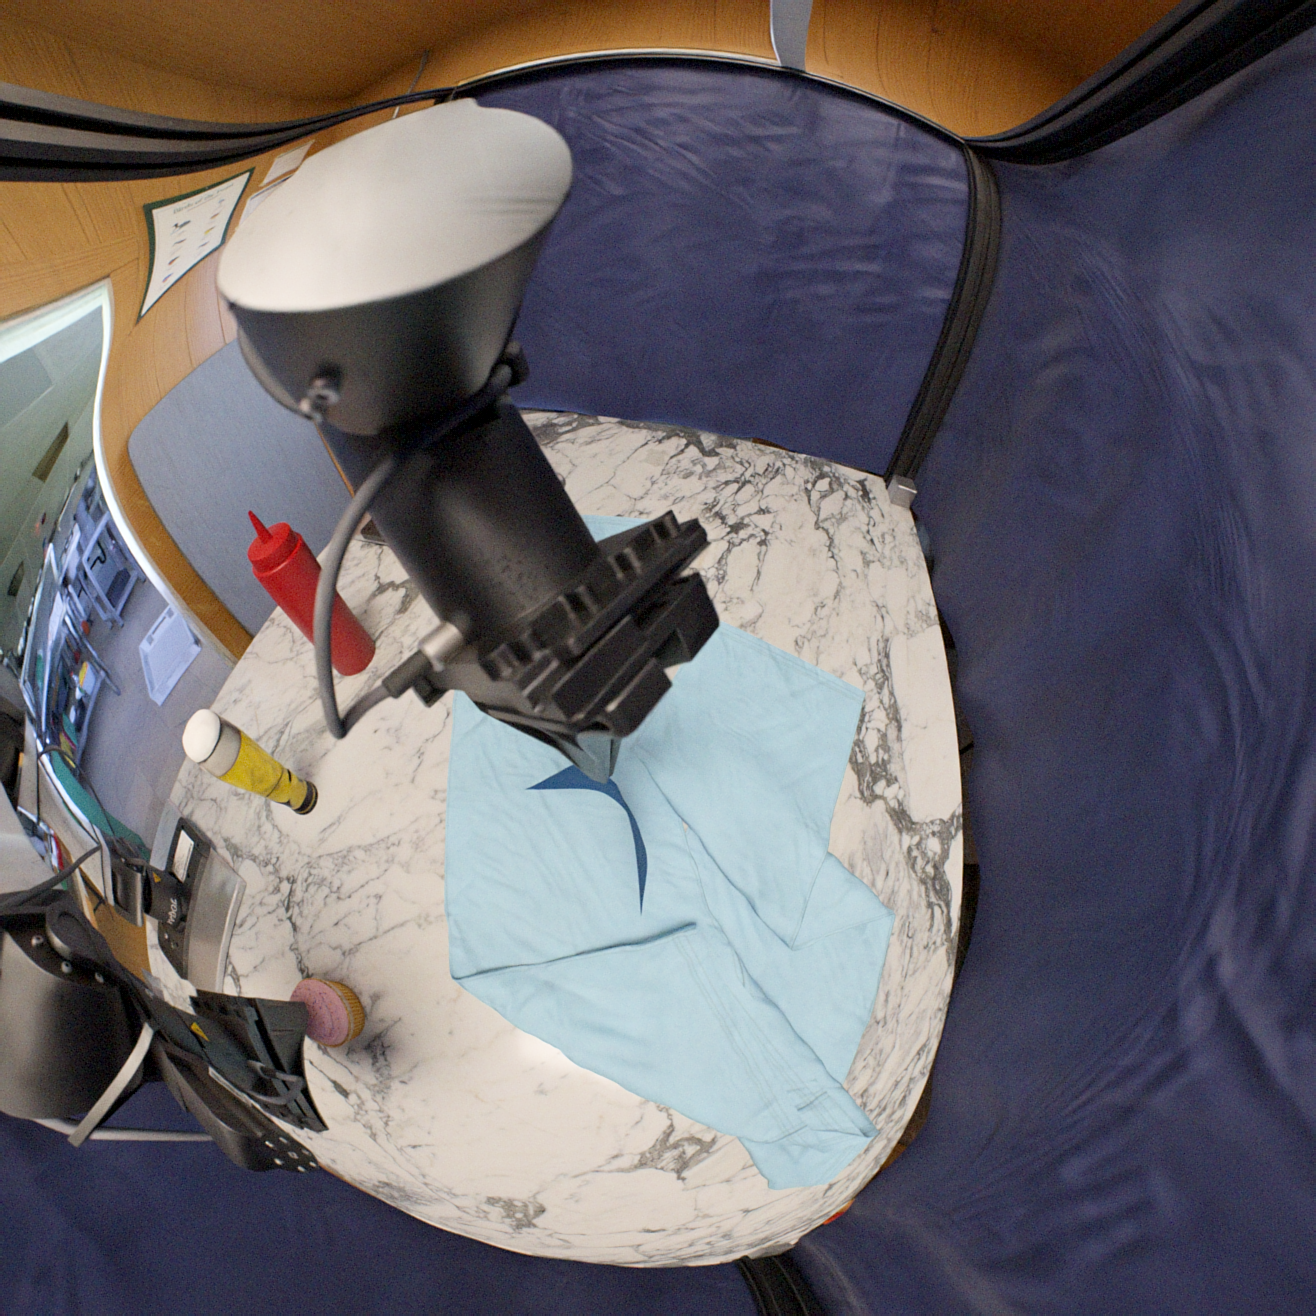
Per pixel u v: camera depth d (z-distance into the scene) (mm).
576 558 118
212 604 897
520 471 106
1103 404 173
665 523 125
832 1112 174
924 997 240
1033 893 217
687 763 350
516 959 266
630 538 125
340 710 376
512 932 278
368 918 271
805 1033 234
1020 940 203
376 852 304
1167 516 120
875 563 523
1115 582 194
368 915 272
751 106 206
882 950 268
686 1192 144
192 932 202
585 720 91
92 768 895
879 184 269
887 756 370
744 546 525
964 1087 143
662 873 309
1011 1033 140
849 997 248
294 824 306
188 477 647
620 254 475
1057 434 252
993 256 257
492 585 107
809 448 664
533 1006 239
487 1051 223
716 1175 157
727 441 683
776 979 261
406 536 102
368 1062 196
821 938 276
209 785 310
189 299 308
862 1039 227
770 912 281
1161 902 61
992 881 277
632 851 319
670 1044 227
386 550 509
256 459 858
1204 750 68
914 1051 211
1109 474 192
